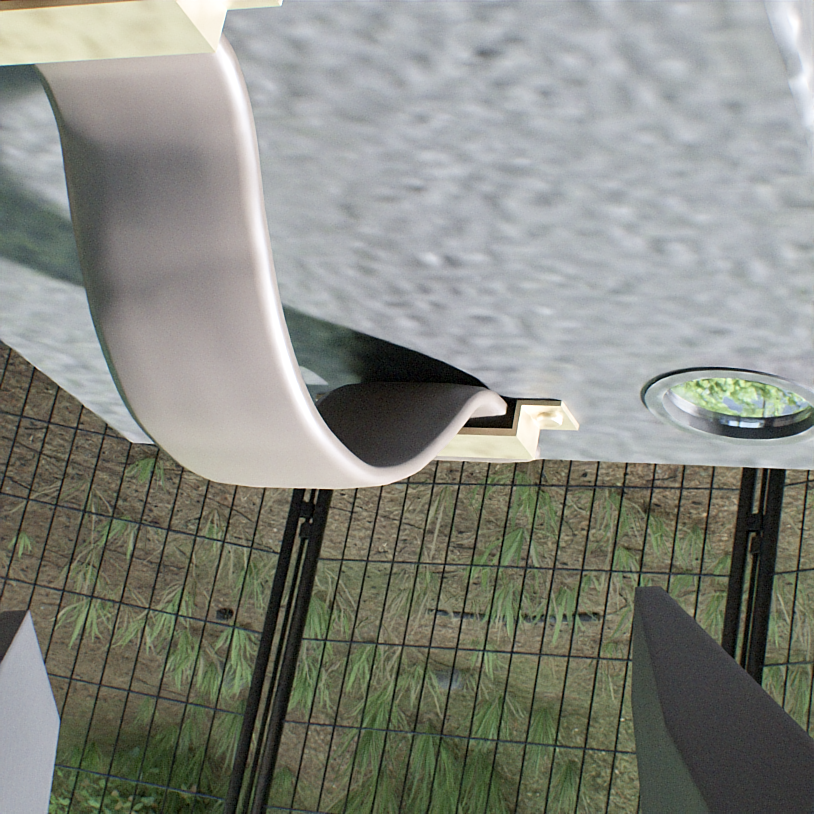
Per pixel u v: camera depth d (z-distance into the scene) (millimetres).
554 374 167
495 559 3062
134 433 206
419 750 4581
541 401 173
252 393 133
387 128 130
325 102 128
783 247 136
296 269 156
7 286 171
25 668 103
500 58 118
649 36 113
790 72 114
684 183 129
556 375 167
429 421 161
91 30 117
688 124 122
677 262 141
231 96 123
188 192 127
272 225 148
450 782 4797
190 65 122
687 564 2784
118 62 123
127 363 135
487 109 125
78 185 130
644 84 118
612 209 135
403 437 158
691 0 109
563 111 123
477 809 4625
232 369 132
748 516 2284
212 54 120
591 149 127
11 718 99
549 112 124
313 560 2544
